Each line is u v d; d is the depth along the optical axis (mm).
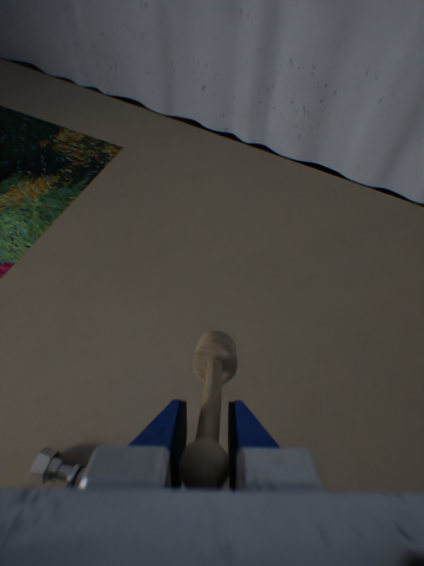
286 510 61
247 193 632
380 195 638
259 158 682
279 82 597
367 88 542
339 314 510
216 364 159
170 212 603
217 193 630
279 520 60
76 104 757
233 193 631
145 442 91
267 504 62
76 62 752
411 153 581
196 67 649
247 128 681
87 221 588
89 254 553
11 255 547
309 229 592
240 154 686
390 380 461
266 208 614
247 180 649
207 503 63
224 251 563
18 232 571
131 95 766
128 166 660
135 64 702
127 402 438
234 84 640
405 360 476
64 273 533
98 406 434
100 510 61
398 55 488
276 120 647
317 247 572
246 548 56
